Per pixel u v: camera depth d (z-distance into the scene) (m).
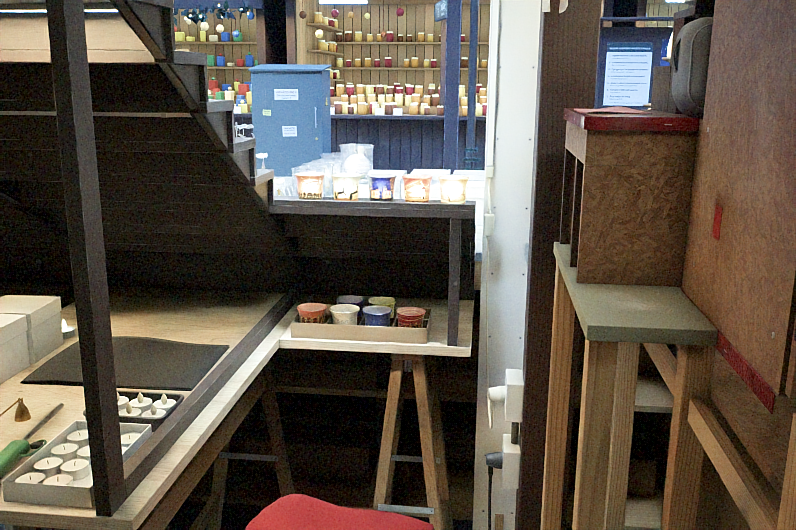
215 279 2.036
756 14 0.817
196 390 1.316
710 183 0.962
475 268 1.983
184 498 1.438
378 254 1.843
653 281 1.086
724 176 0.907
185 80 1.135
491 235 1.677
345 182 1.620
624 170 1.054
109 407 0.973
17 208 1.679
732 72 0.890
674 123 1.027
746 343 0.812
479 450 1.837
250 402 1.840
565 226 1.349
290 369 2.251
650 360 2.213
